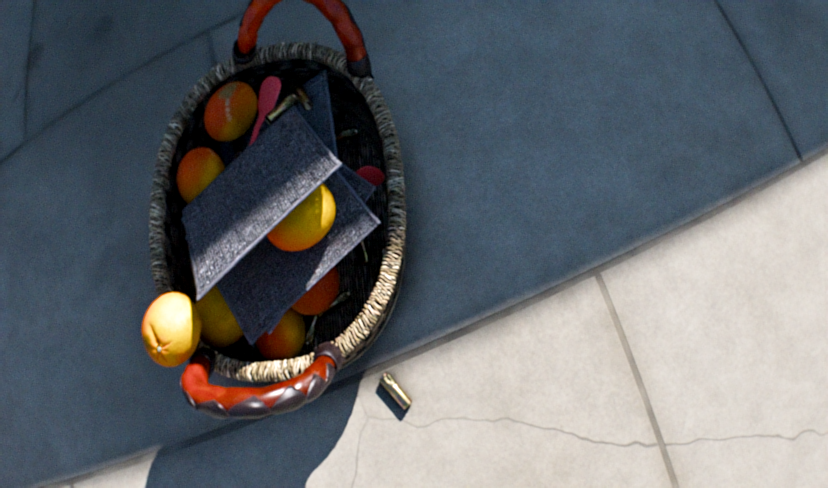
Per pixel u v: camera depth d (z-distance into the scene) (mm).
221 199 652
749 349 725
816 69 842
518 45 854
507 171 801
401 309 757
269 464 708
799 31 863
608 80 835
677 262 761
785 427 692
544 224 780
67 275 781
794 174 790
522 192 793
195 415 726
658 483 686
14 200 821
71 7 927
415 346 744
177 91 855
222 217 621
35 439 712
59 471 700
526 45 853
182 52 874
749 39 856
